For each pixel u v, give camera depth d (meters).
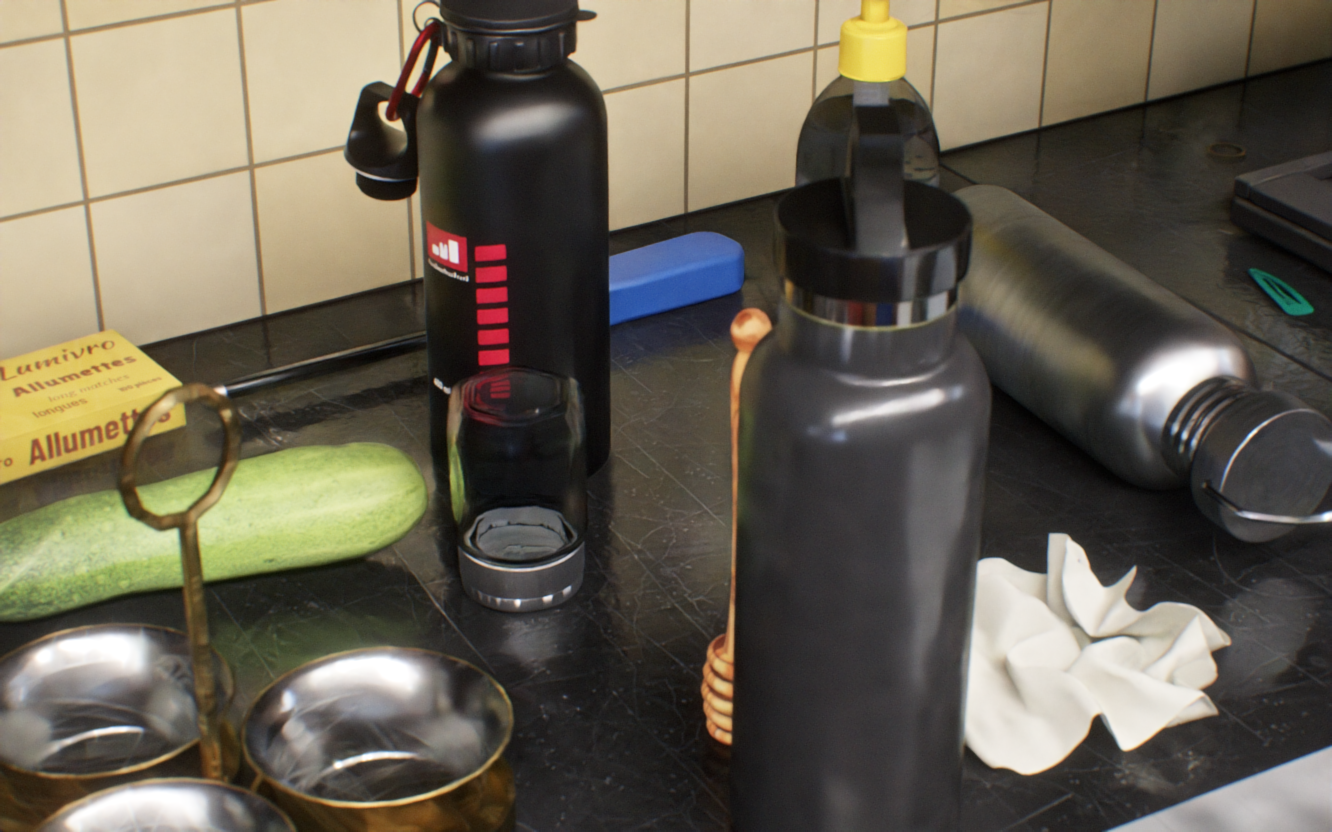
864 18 1.036
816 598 0.700
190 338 1.081
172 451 0.991
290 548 0.887
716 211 1.210
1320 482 0.921
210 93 1.038
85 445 0.983
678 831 0.777
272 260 1.088
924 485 0.683
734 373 0.758
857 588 0.696
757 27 1.179
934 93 1.258
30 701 0.787
